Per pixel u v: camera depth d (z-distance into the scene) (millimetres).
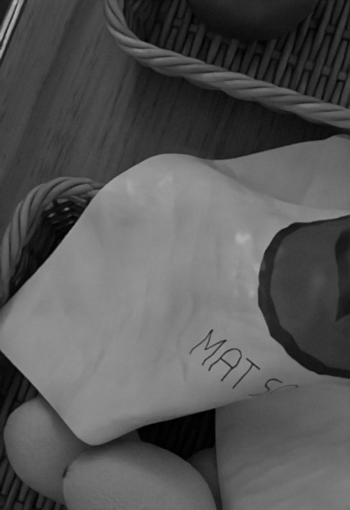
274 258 629
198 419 730
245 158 748
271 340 608
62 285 697
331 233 629
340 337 604
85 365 669
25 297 697
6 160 765
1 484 723
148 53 710
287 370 608
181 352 624
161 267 674
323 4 778
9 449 684
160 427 731
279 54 772
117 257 691
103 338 674
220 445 677
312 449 659
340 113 704
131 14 746
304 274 614
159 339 644
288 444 664
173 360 624
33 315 694
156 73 776
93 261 696
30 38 780
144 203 691
